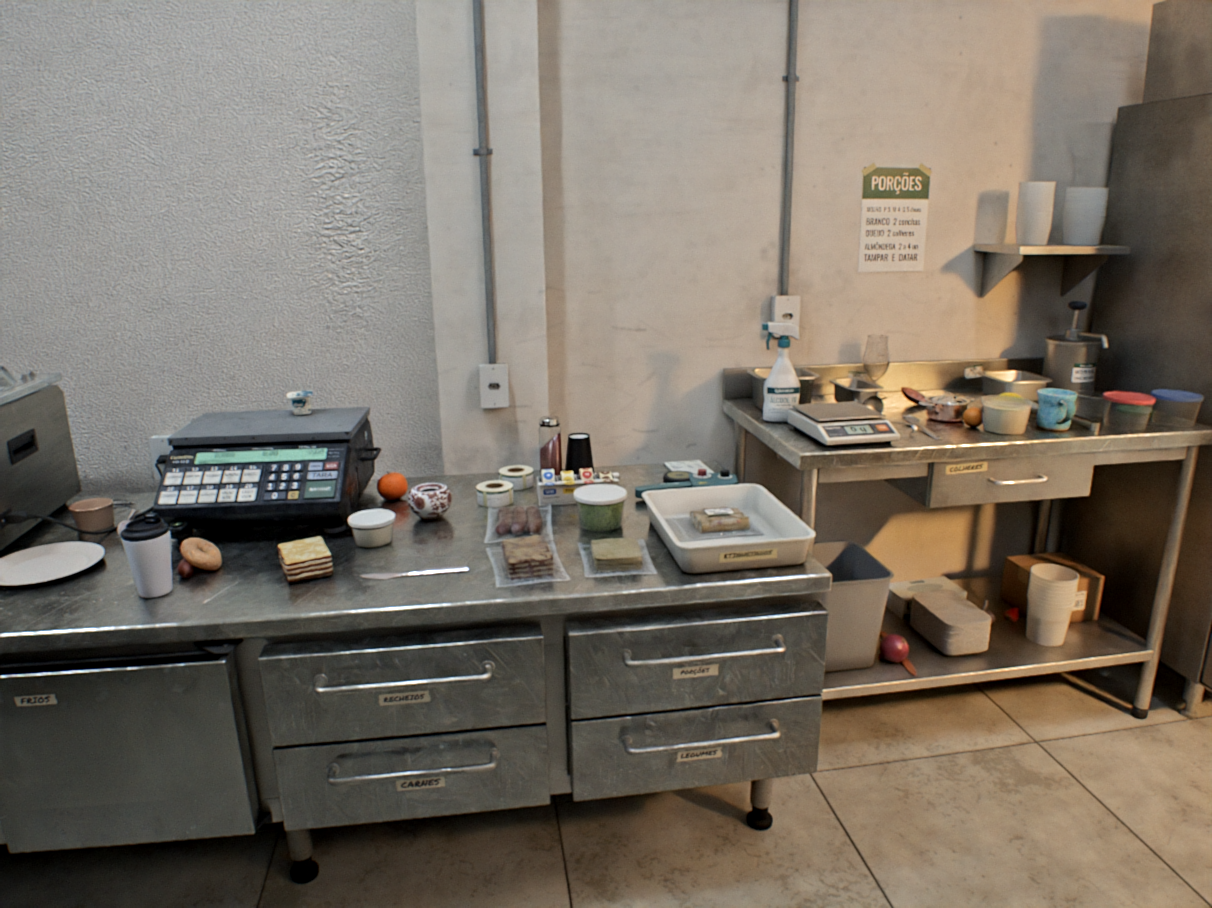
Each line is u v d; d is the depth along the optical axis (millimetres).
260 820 1620
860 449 1955
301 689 1513
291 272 2240
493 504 2080
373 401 2367
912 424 2065
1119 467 2520
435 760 1594
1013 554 2840
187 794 1534
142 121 2084
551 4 2162
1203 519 2216
